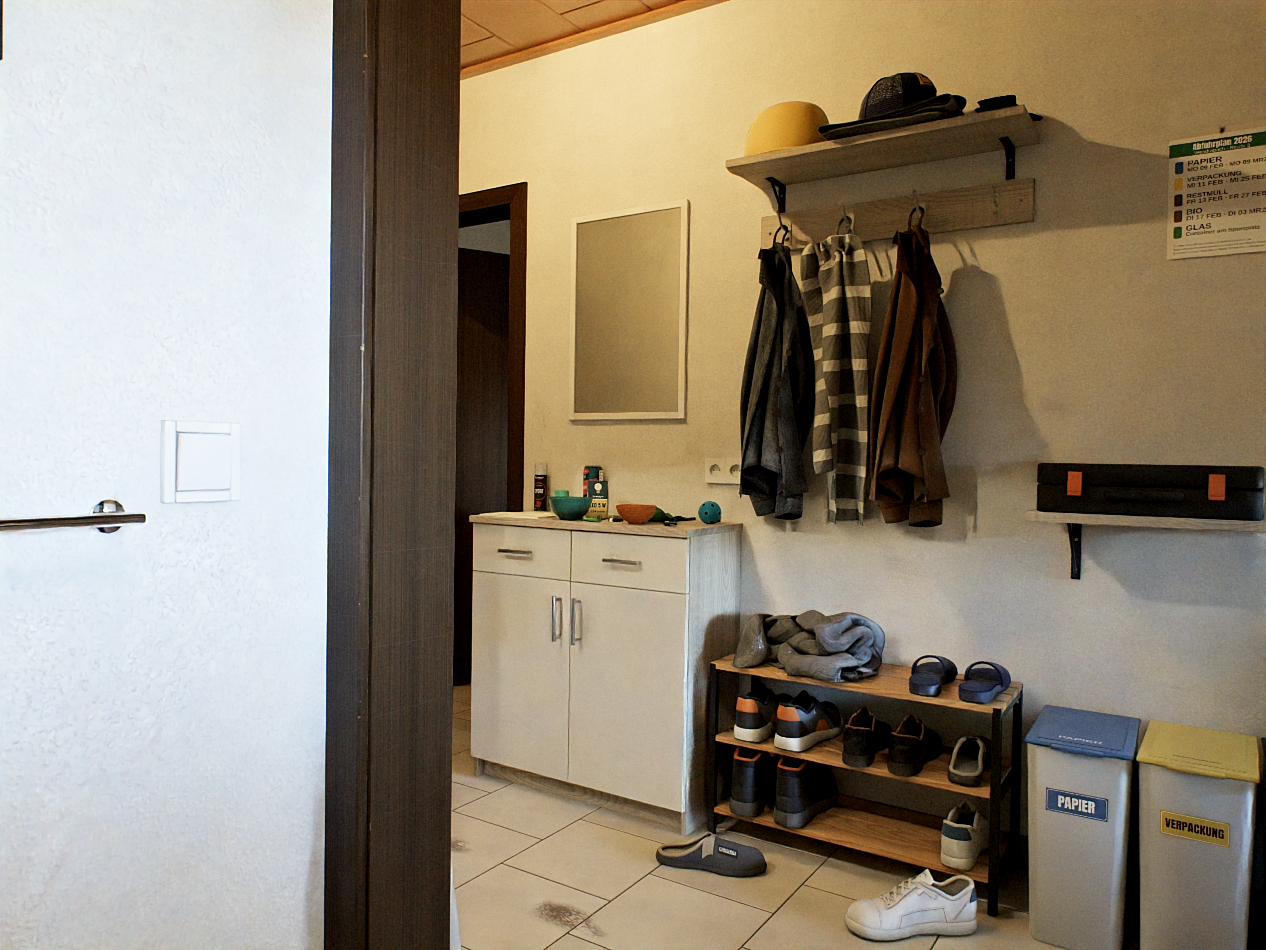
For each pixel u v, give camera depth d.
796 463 2.516
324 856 1.025
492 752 2.856
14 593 0.752
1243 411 2.050
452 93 1.086
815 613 2.412
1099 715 2.144
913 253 2.352
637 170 2.957
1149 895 1.847
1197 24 2.094
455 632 4.032
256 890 0.952
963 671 2.394
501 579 2.831
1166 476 1.863
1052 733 1.996
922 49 2.444
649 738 2.530
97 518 0.759
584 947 1.918
